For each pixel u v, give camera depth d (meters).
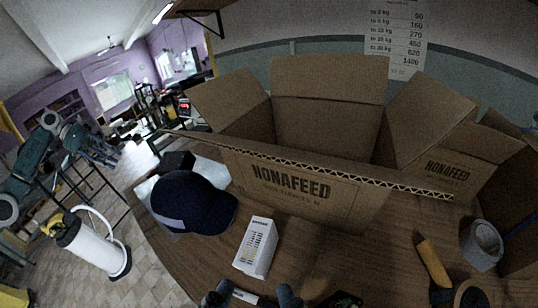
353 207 0.239
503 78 0.169
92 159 0.322
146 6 2.151
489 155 0.159
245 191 0.397
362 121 0.381
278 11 0.462
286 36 0.516
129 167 2.114
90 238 0.599
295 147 0.555
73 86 2.712
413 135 0.172
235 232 0.337
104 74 3.662
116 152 0.402
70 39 1.429
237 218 0.369
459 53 0.240
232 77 0.392
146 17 2.507
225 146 0.129
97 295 0.530
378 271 0.218
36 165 0.152
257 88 0.447
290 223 0.343
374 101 0.336
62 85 2.324
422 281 0.170
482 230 0.165
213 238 0.327
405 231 0.264
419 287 0.164
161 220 0.310
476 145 0.172
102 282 0.638
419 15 0.254
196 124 0.704
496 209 0.162
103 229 1.099
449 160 0.237
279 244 0.304
